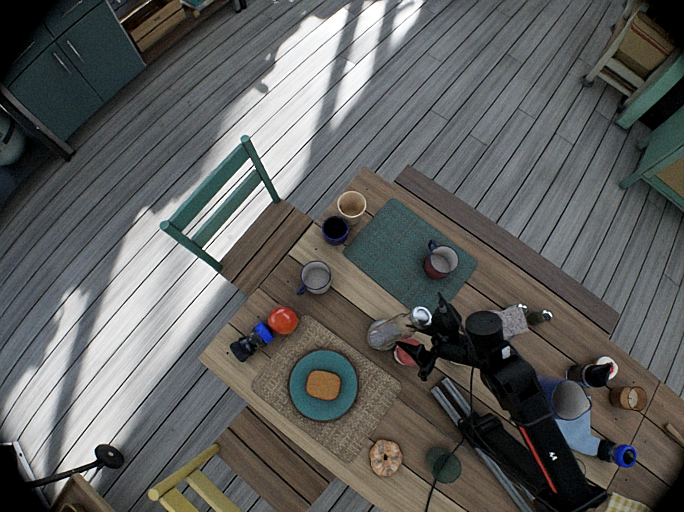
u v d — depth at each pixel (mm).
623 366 978
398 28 2315
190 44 2237
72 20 1438
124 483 1476
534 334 1002
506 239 1395
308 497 1110
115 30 1684
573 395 817
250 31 2277
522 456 654
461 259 1058
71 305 1710
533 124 2142
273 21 2313
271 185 1296
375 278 1034
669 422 927
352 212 1090
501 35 2336
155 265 1787
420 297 1021
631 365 979
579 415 755
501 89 2184
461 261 1056
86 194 1896
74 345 1652
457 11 2393
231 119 2057
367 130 2056
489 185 1973
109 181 1922
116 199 1890
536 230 1901
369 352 976
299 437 907
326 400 928
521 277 1051
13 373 1590
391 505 863
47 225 1835
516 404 523
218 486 1496
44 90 1554
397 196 1118
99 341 1664
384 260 1051
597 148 2097
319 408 921
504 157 2031
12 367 1600
